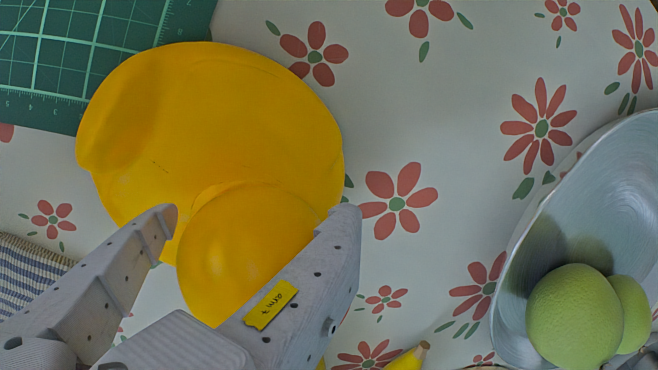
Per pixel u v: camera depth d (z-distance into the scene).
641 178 0.182
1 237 0.183
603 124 0.161
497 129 0.167
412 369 0.258
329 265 0.084
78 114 0.149
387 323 0.257
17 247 0.186
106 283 0.096
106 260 0.099
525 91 0.153
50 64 0.132
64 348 0.063
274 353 0.068
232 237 0.104
